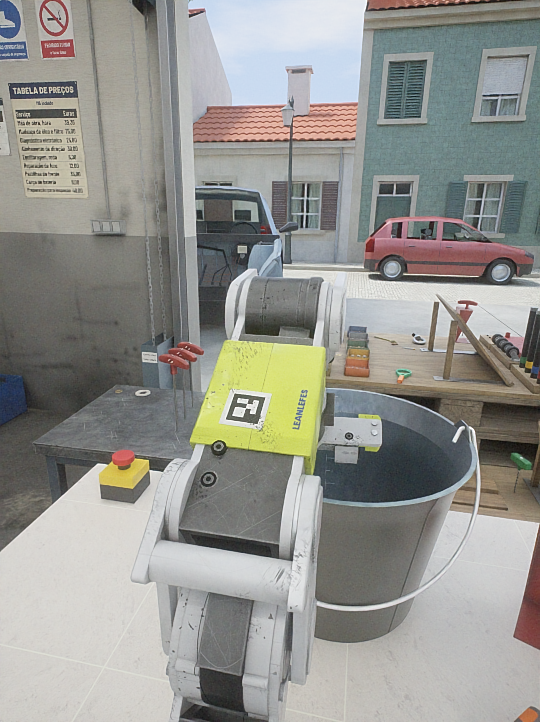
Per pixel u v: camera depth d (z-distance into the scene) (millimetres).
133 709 489
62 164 2617
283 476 227
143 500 842
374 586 520
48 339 2993
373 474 740
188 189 2615
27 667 533
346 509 458
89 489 873
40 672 527
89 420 1190
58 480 1112
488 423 1682
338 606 529
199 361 3030
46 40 2431
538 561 615
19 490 2252
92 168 2593
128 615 601
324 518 475
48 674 525
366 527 474
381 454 729
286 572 194
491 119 12168
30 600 623
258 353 280
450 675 531
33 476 2372
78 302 2868
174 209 2469
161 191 2557
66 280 2838
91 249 2743
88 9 2328
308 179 13521
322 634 565
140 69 2386
